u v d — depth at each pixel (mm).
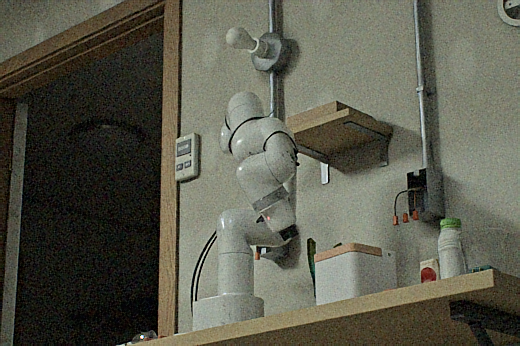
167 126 3234
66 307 6376
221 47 3177
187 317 3004
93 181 6116
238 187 2993
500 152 2465
